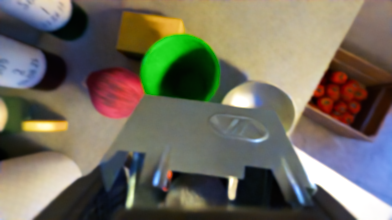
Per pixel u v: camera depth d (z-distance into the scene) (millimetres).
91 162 300
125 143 72
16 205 199
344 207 67
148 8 311
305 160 461
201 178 97
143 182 59
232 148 77
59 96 310
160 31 270
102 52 311
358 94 990
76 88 309
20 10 220
